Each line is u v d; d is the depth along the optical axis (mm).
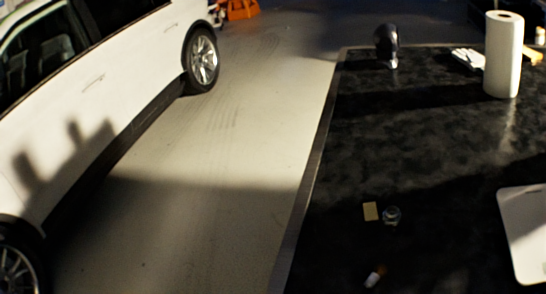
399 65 1105
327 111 920
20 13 1295
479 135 707
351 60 1205
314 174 705
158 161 2352
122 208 1931
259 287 1347
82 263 1518
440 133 745
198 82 3050
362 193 631
